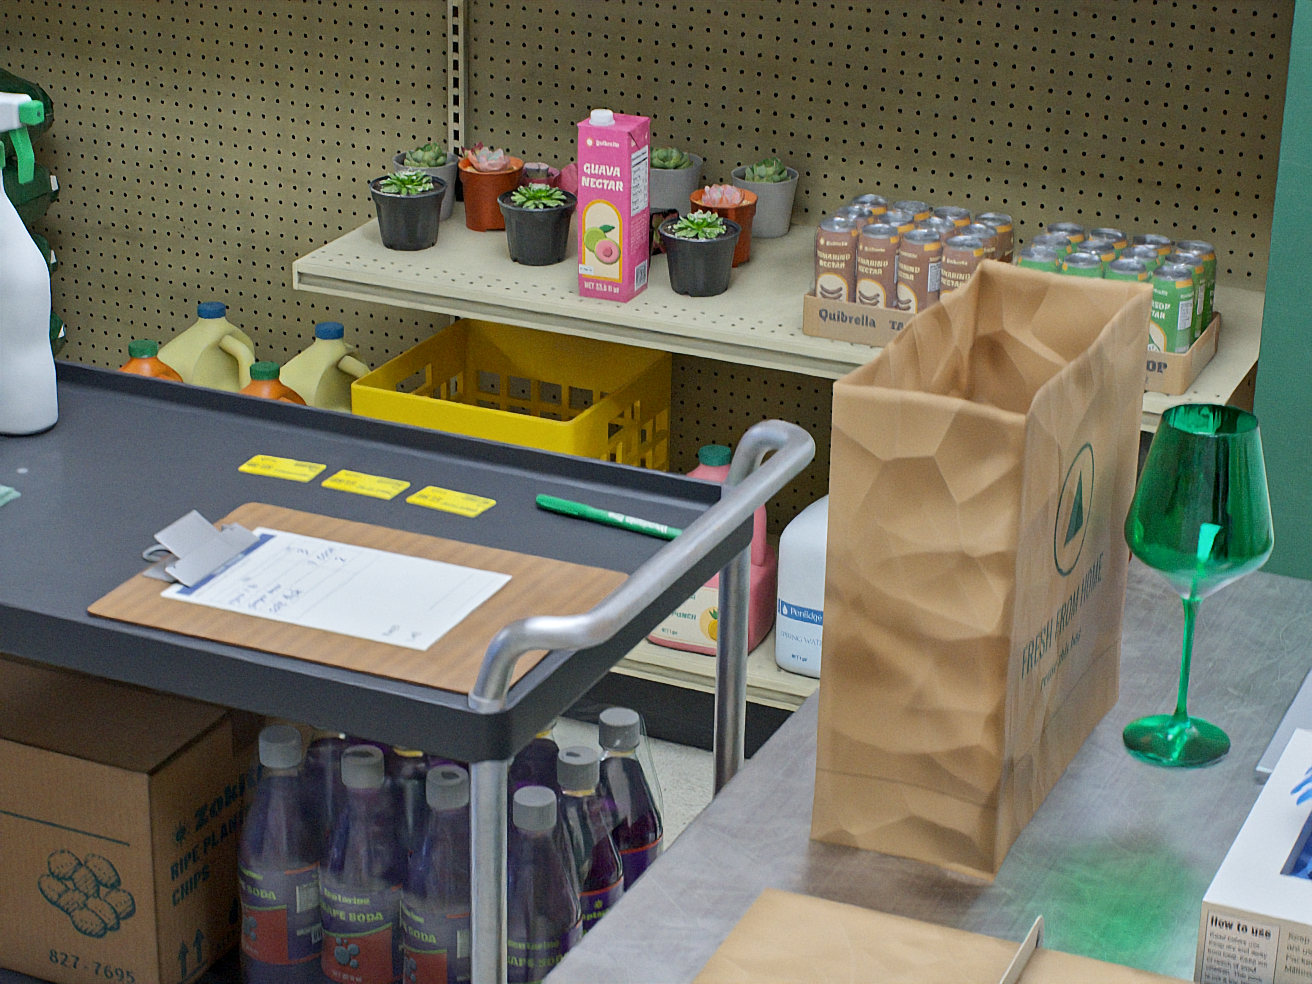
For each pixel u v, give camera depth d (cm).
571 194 363.5
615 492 223.4
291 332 422.7
